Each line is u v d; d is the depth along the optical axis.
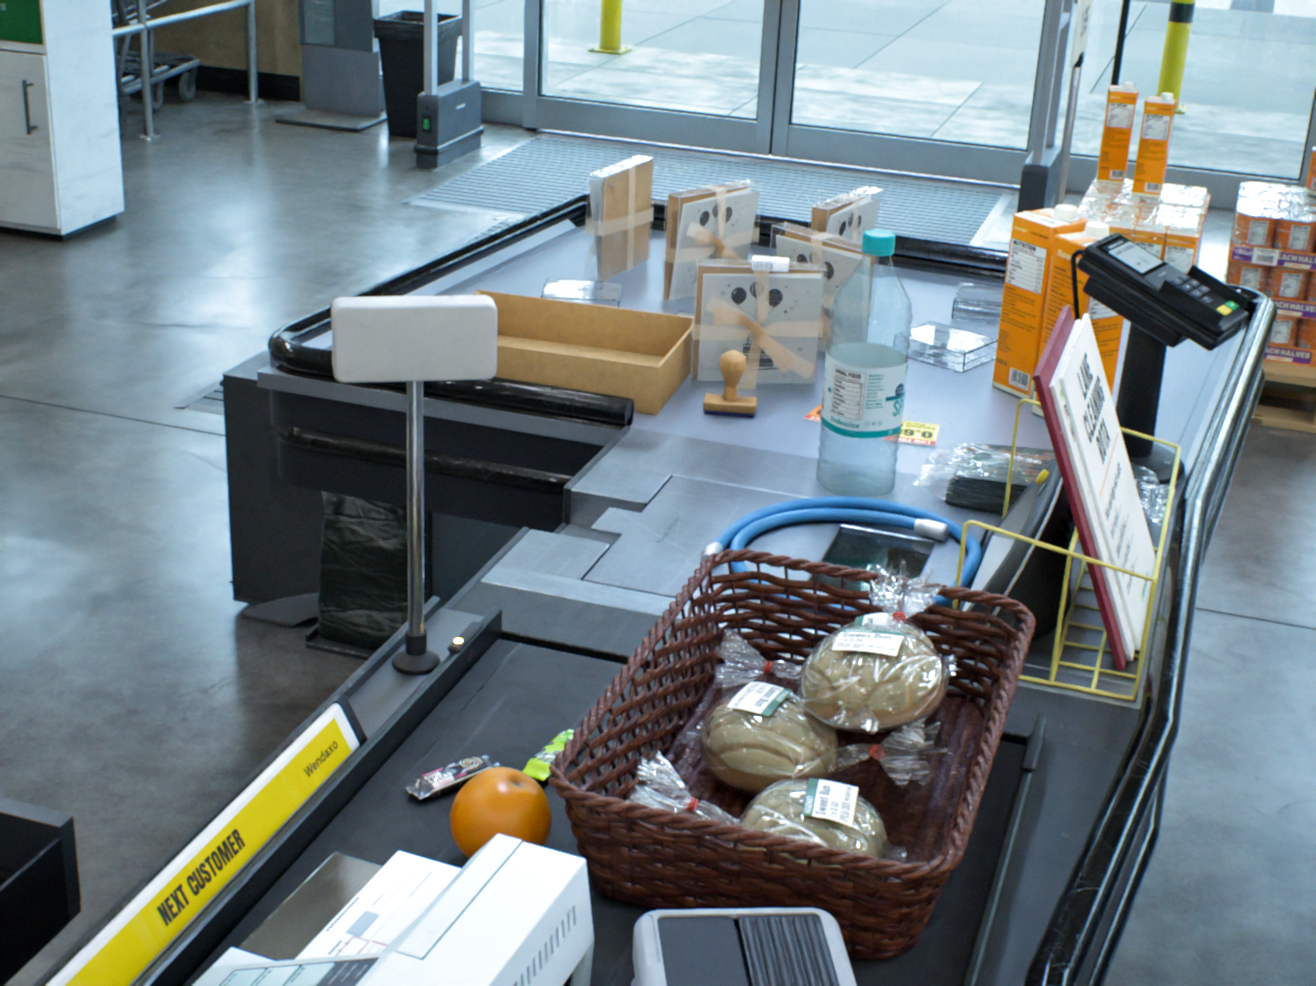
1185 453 2.101
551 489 2.140
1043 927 1.239
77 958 1.085
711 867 1.192
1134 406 1.996
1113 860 1.278
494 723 1.452
